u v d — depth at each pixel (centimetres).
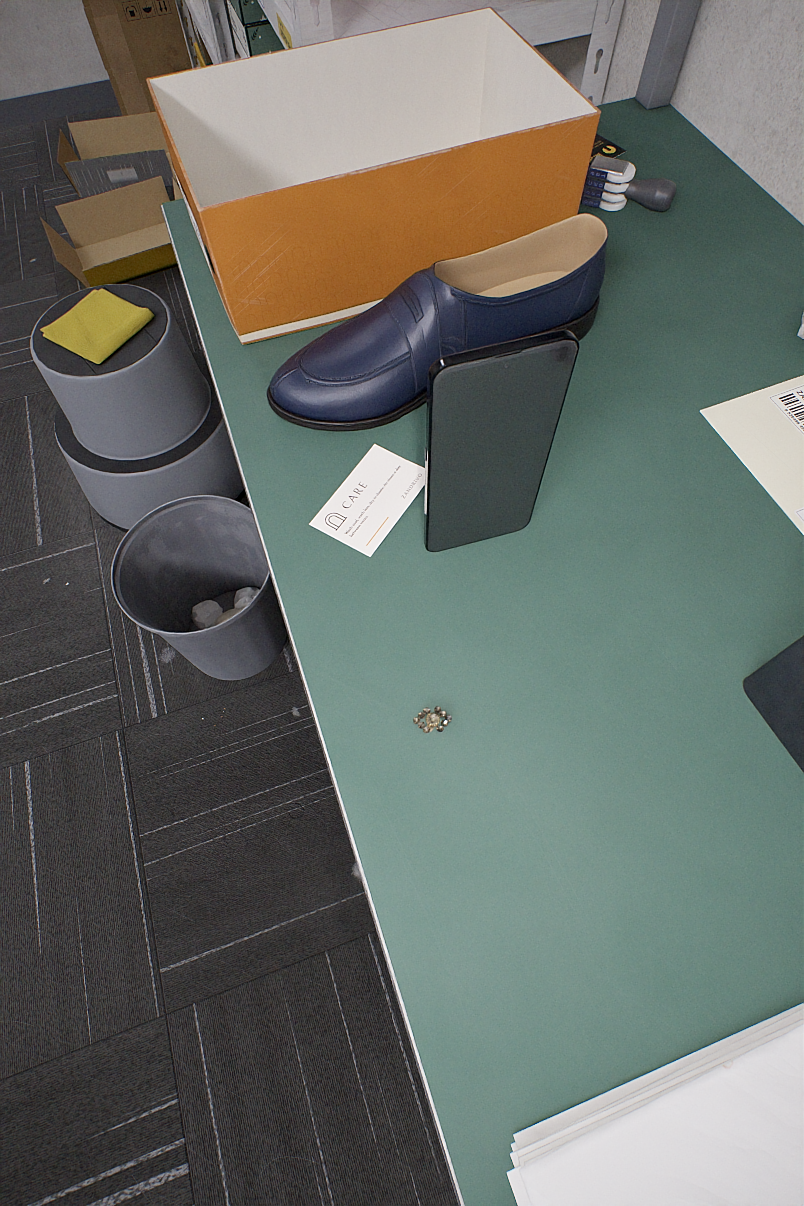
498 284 53.8
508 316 49.1
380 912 34.5
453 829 36.4
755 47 61.4
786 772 37.4
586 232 50.6
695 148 68.2
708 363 53.1
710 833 35.9
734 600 42.7
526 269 53.6
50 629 132.5
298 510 47.2
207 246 49.1
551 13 73.4
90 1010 100.6
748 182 65.0
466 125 66.2
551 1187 28.0
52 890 108.9
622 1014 32.0
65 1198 90.0
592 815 36.5
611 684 40.2
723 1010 32.0
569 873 35.1
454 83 62.4
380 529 46.0
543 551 44.9
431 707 39.8
